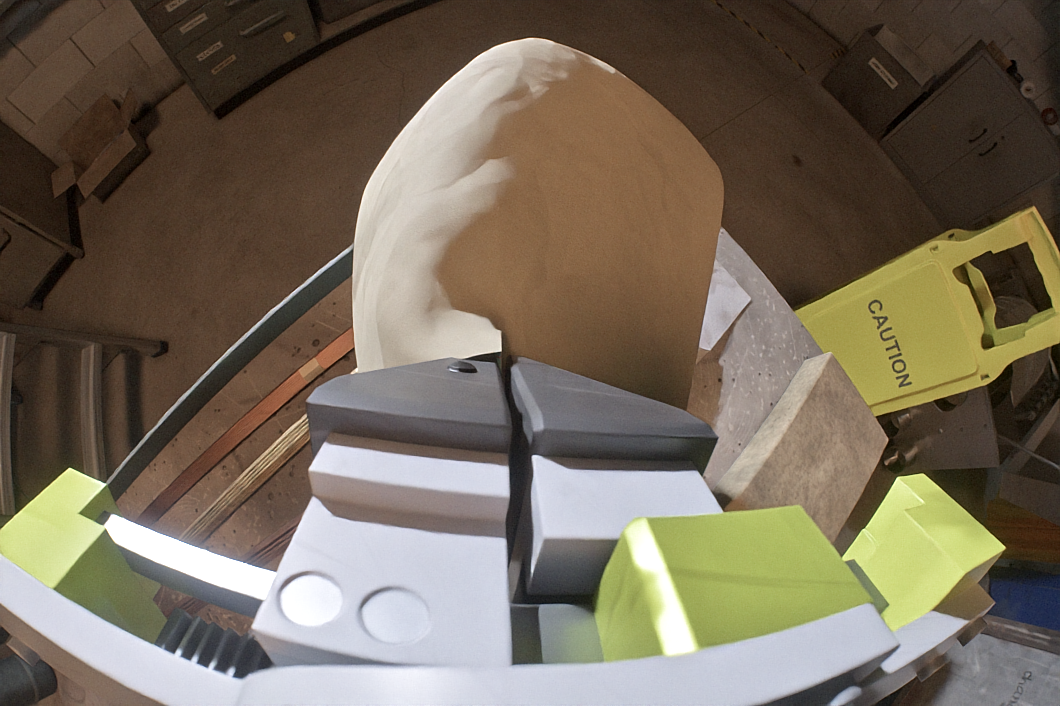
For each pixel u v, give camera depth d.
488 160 0.117
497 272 0.113
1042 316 0.252
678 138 0.142
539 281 0.116
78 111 0.965
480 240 0.110
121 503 0.235
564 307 0.120
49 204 0.910
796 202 1.334
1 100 0.601
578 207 0.123
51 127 0.893
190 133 1.260
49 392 0.950
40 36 0.581
